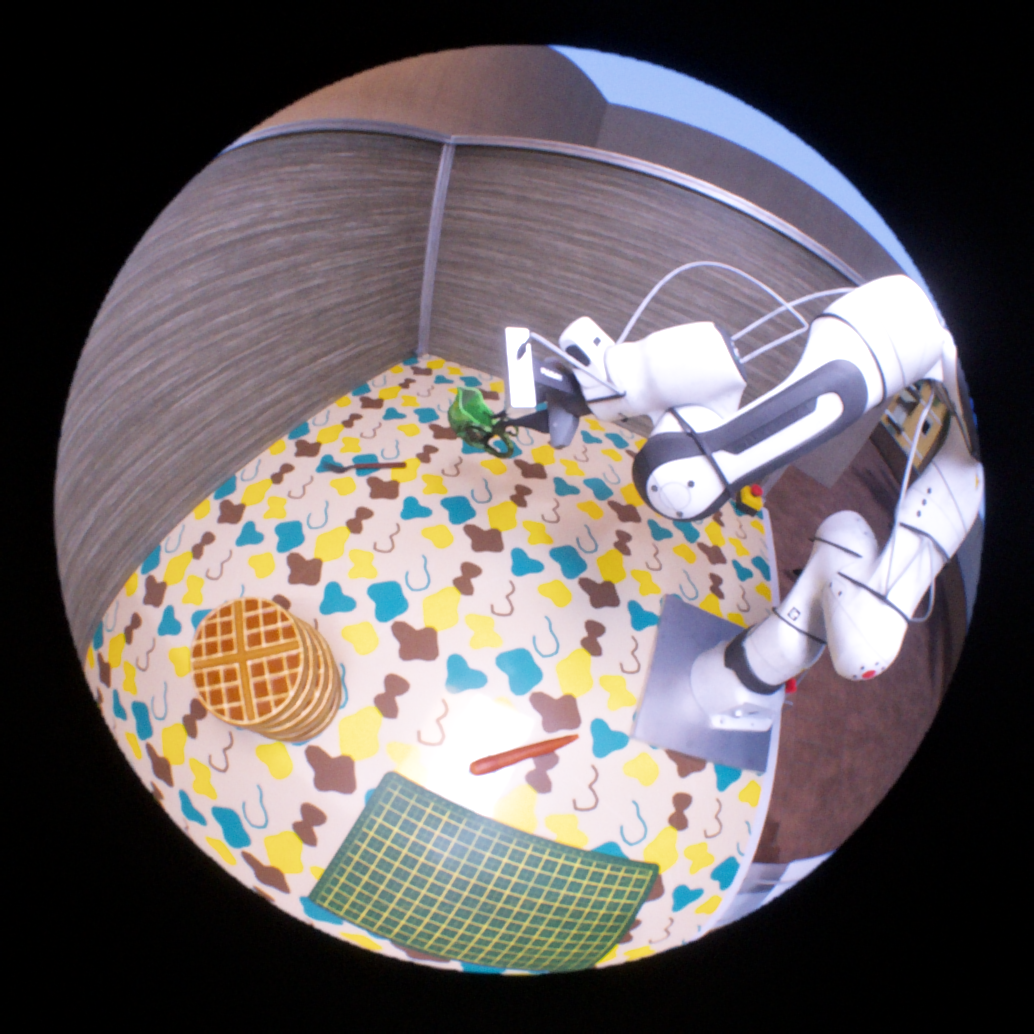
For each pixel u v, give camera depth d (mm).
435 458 855
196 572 513
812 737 1277
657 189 629
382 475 784
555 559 723
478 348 1146
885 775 927
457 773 424
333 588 579
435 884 294
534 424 495
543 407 1112
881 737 1202
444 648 555
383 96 501
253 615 373
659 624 645
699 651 613
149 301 292
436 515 739
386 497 744
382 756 417
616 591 697
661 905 281
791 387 236
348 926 185
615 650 608
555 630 616
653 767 466
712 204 596
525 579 677
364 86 392
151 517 480
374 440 859
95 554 329
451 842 348
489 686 527
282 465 742
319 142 380
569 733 494
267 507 656
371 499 731
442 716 479
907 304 137
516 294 976
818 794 1018
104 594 359
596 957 187
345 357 890
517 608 632
